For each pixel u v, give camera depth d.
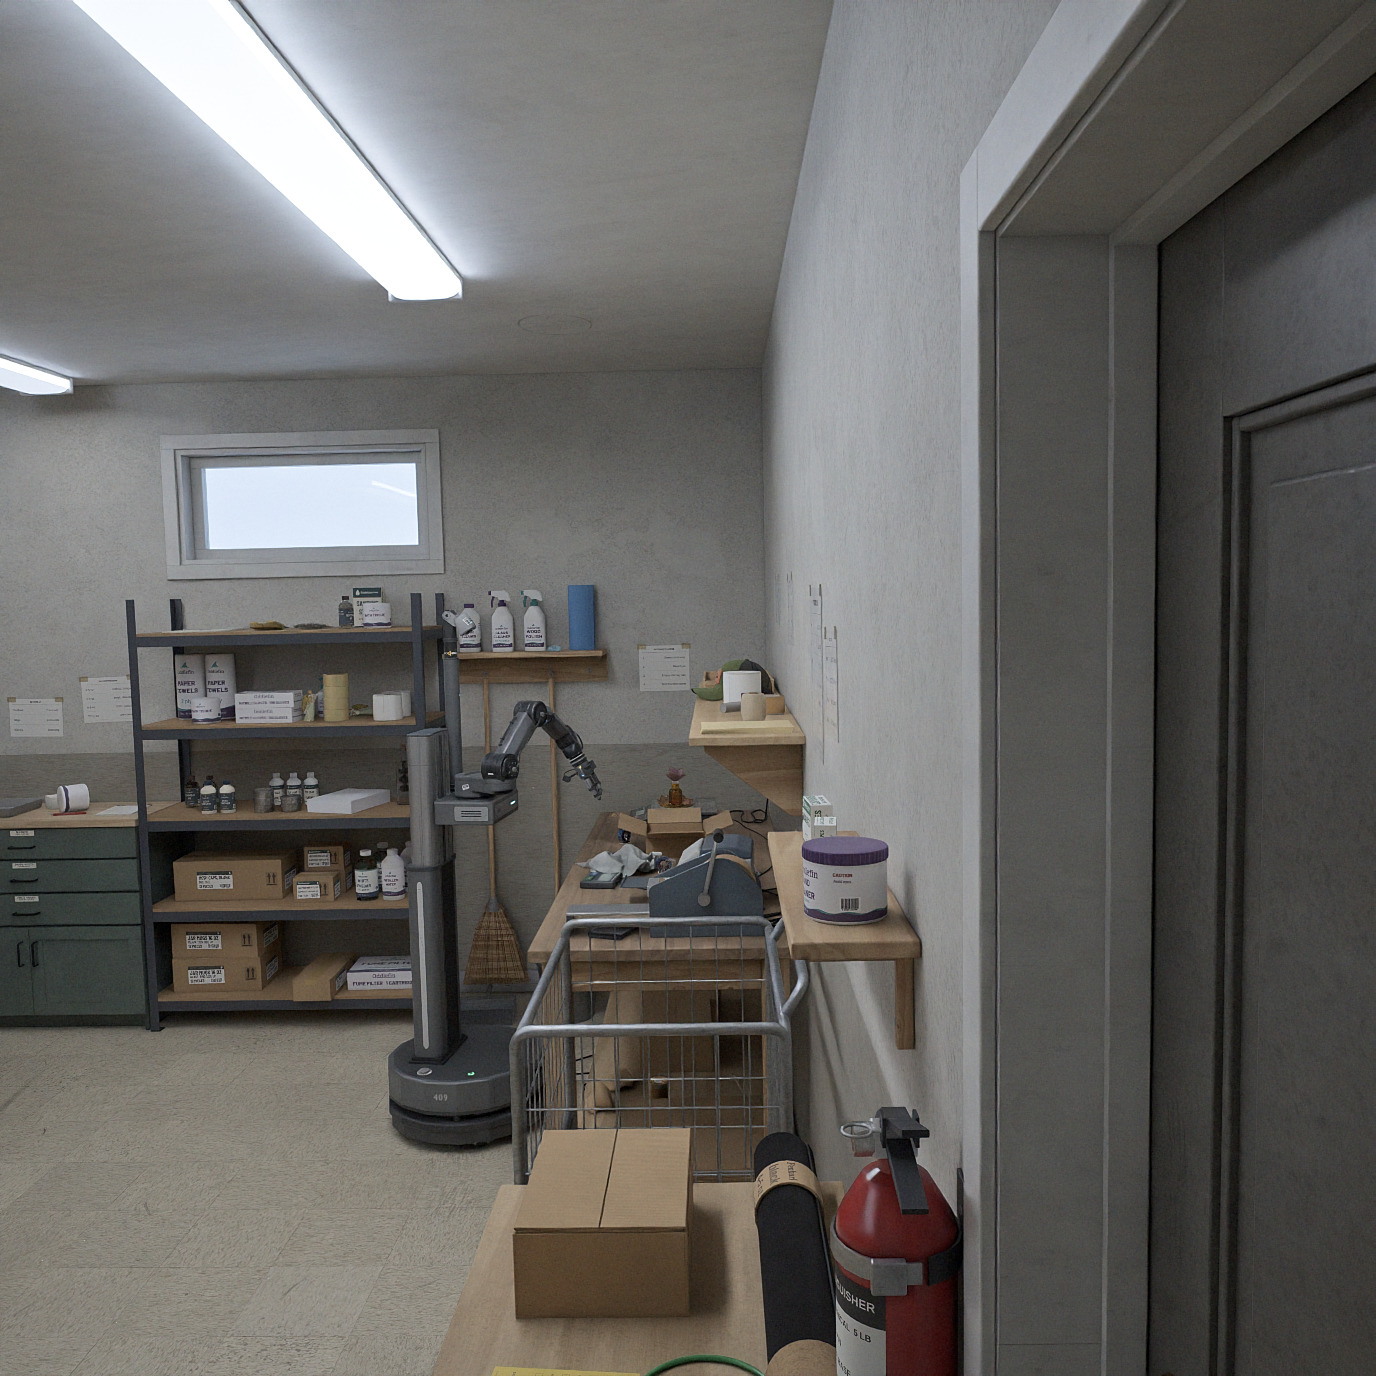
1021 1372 0.952
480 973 5.336
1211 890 0.805
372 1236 3.357
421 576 5.281
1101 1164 0.937
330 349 4.614
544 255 3.407
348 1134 4.004
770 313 4.178
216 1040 4.891
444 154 2.614
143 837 4.941
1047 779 0.913
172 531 5.273
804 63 2.200
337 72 2.194
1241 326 0.742
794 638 3.320
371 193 2.704
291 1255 3.266
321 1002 4.986
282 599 5.302
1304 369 0.664
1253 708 0.767
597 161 2.677
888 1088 1.571
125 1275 3.183
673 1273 1.648
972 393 0.915
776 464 4.097
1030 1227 0.942
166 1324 2.962
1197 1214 0.838
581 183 2.818
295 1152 3.880
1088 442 0.892
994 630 0.911
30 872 4.962
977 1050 0.944
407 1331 2.916
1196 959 0.832
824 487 2.321
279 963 5.314
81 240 3.165
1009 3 0.833
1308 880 0.687
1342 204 0.620
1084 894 0.920
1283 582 0.710
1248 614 0.772
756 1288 1.718
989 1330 0.956
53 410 5.255
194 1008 4.999
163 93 2.266
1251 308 0.728
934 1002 1.214
